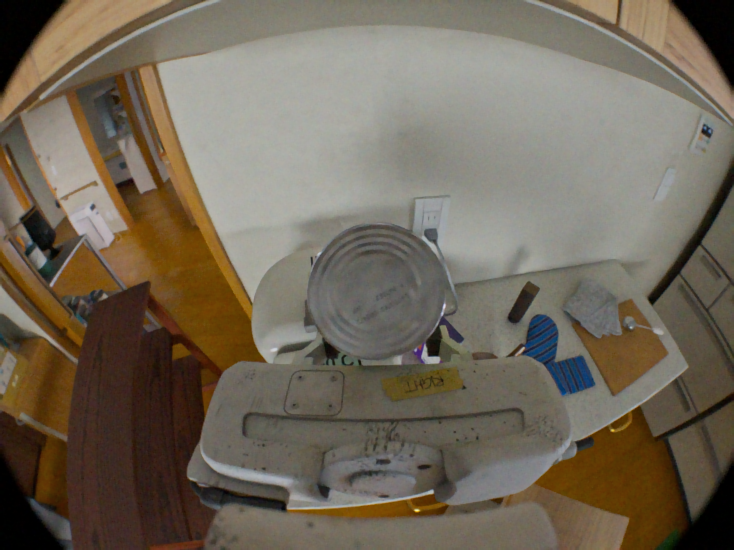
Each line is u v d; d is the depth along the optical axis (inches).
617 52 4.32
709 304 24.25
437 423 4.77
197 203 16.40
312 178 17.20
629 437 36.99
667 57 2.41
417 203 19.31
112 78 103.40
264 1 3.22
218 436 4.38
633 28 2.22
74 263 88.86
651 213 23.18
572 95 13.81
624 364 18.51
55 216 119.18
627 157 17.50
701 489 16.68
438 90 13.85
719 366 20.68
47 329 23.66
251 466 3.92
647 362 18.04
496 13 4.57
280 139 14.94
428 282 5.72
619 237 25.59
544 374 5.22
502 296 25.52
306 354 6.94
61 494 25.95
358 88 13.41
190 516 25.61
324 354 7.61
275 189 17.32
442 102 14.42
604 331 20.96
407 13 6.39
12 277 17.64
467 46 11.86
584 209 21.80
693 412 24.64
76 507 10.62
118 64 3.72
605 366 18.81
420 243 5.90
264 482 3.93
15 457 20.72
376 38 11.39
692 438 24.19
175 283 75.63
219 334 62.57
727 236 19.54
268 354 11.97
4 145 59.47
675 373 16.46
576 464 36.71
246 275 22.48
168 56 6.26
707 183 19.74
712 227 22.56
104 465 14.84
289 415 4.96
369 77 13.00
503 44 11.65
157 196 123.44
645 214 23.20
